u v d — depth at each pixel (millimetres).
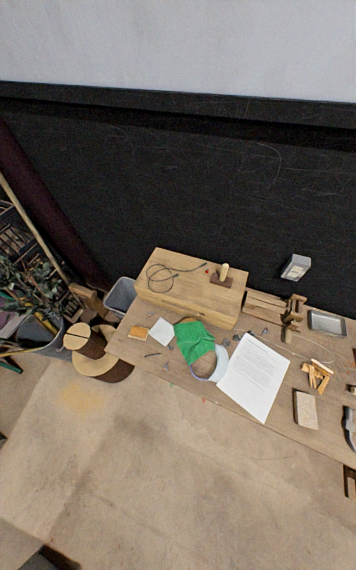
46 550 1107
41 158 930
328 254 740
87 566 1070
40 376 1628
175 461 1298
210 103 488
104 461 1312
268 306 929
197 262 977
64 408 1492
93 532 1138
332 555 1060
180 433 1380
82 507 1196
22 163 945
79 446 1361
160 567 1059
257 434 1361
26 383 1601
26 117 780
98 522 1159
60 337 1289
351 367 824
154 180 780
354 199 565
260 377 815
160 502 1195
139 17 426
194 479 1246
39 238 1284
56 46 527
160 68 480
